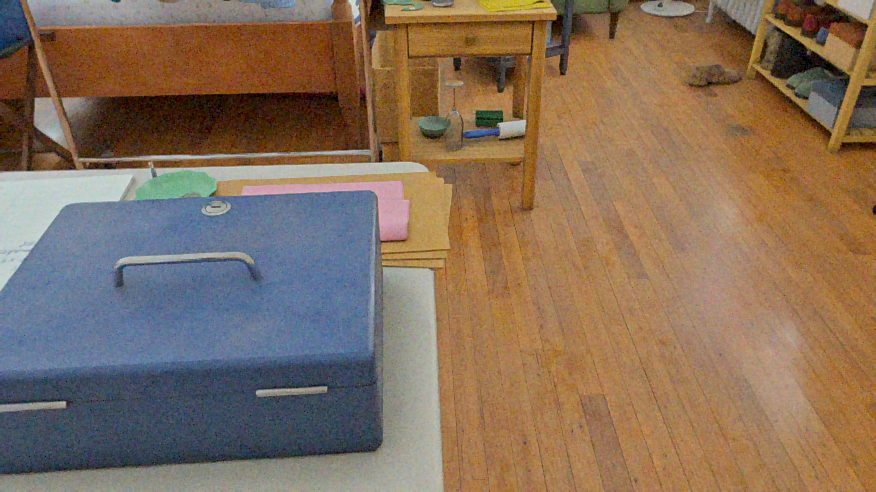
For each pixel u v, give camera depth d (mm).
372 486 507
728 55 3451
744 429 1483
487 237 2115
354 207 641
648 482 1375
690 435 1471
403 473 516
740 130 2723
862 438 1459
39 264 572
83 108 2999
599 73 3267
